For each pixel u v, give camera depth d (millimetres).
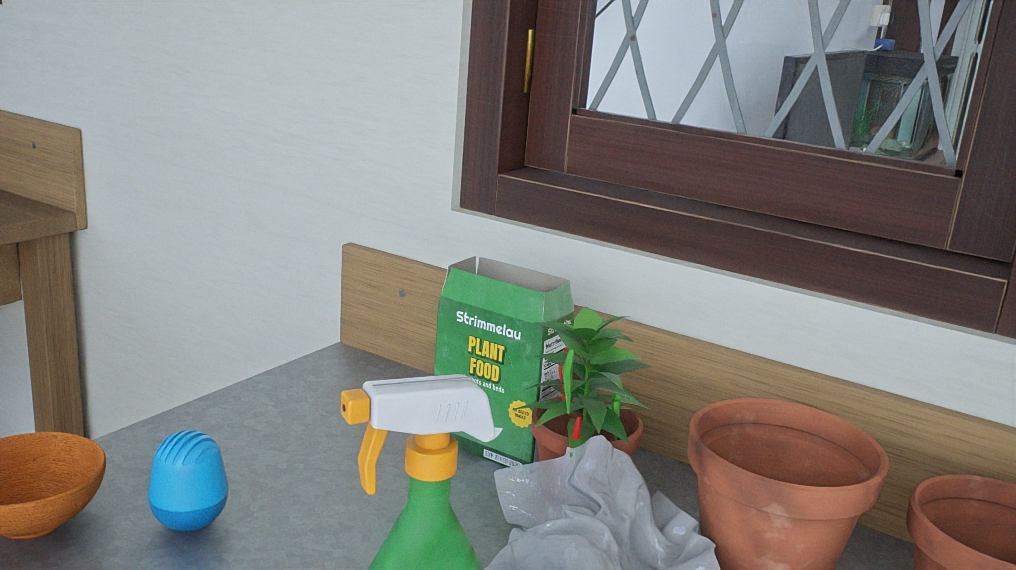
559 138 1063
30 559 735
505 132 1053
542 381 890
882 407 845
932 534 665
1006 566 628
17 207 1463
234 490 852
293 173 1211
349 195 1167
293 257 1246
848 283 872
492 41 1022
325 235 1205
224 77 1241
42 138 1465
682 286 948
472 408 582
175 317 1415
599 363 788
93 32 1369
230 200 1289
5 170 1543
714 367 927
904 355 844
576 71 1034
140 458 893
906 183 874
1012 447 793
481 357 914
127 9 1317
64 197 1468
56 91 1451
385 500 856
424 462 577
